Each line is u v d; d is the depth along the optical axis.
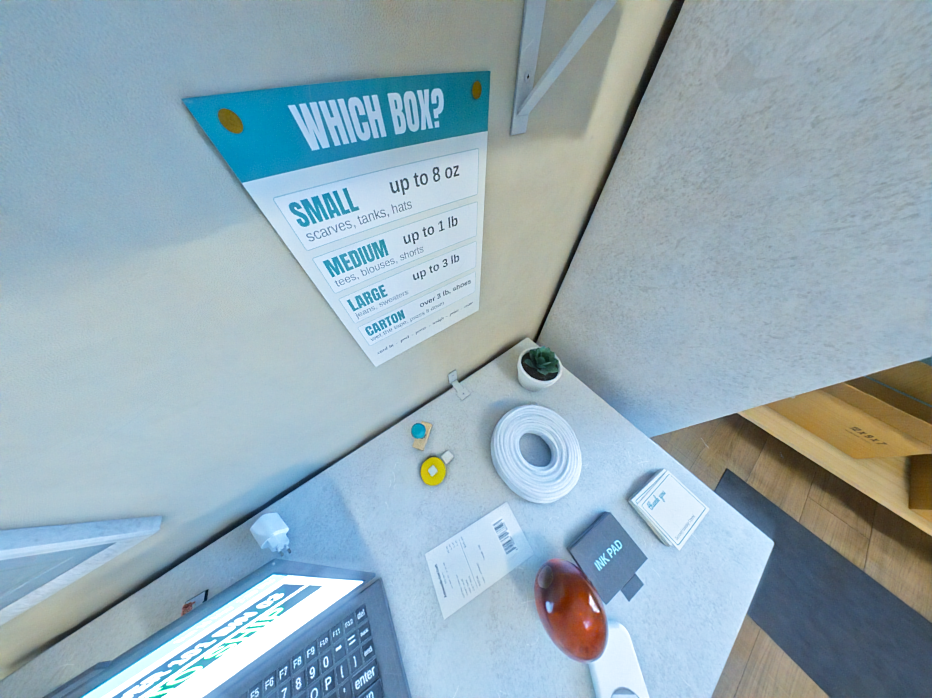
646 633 0.260
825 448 0.769
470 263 0.286
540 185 0.268
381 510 0.370
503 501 0.365
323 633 0.272
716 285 0.274
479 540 0.334
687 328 0.325
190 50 0.088
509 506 0.360
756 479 0.889
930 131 0.140
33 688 0.260
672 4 0.203
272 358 0.212
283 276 0.171
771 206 0.210
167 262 0.127
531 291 0.456
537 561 0.313
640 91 0.257
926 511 0.613
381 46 0.119
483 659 0.258
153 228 0.115
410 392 0.441
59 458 0.157
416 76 0.134
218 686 0.235
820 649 0.601
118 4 0.074
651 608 0.273
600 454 0.399
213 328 0.164
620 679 0.232
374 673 0.247
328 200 0.152
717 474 0.915
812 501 0.824
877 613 0.631
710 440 1.005
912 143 0.146
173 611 0.301
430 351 0.380
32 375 0.122
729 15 0.179
